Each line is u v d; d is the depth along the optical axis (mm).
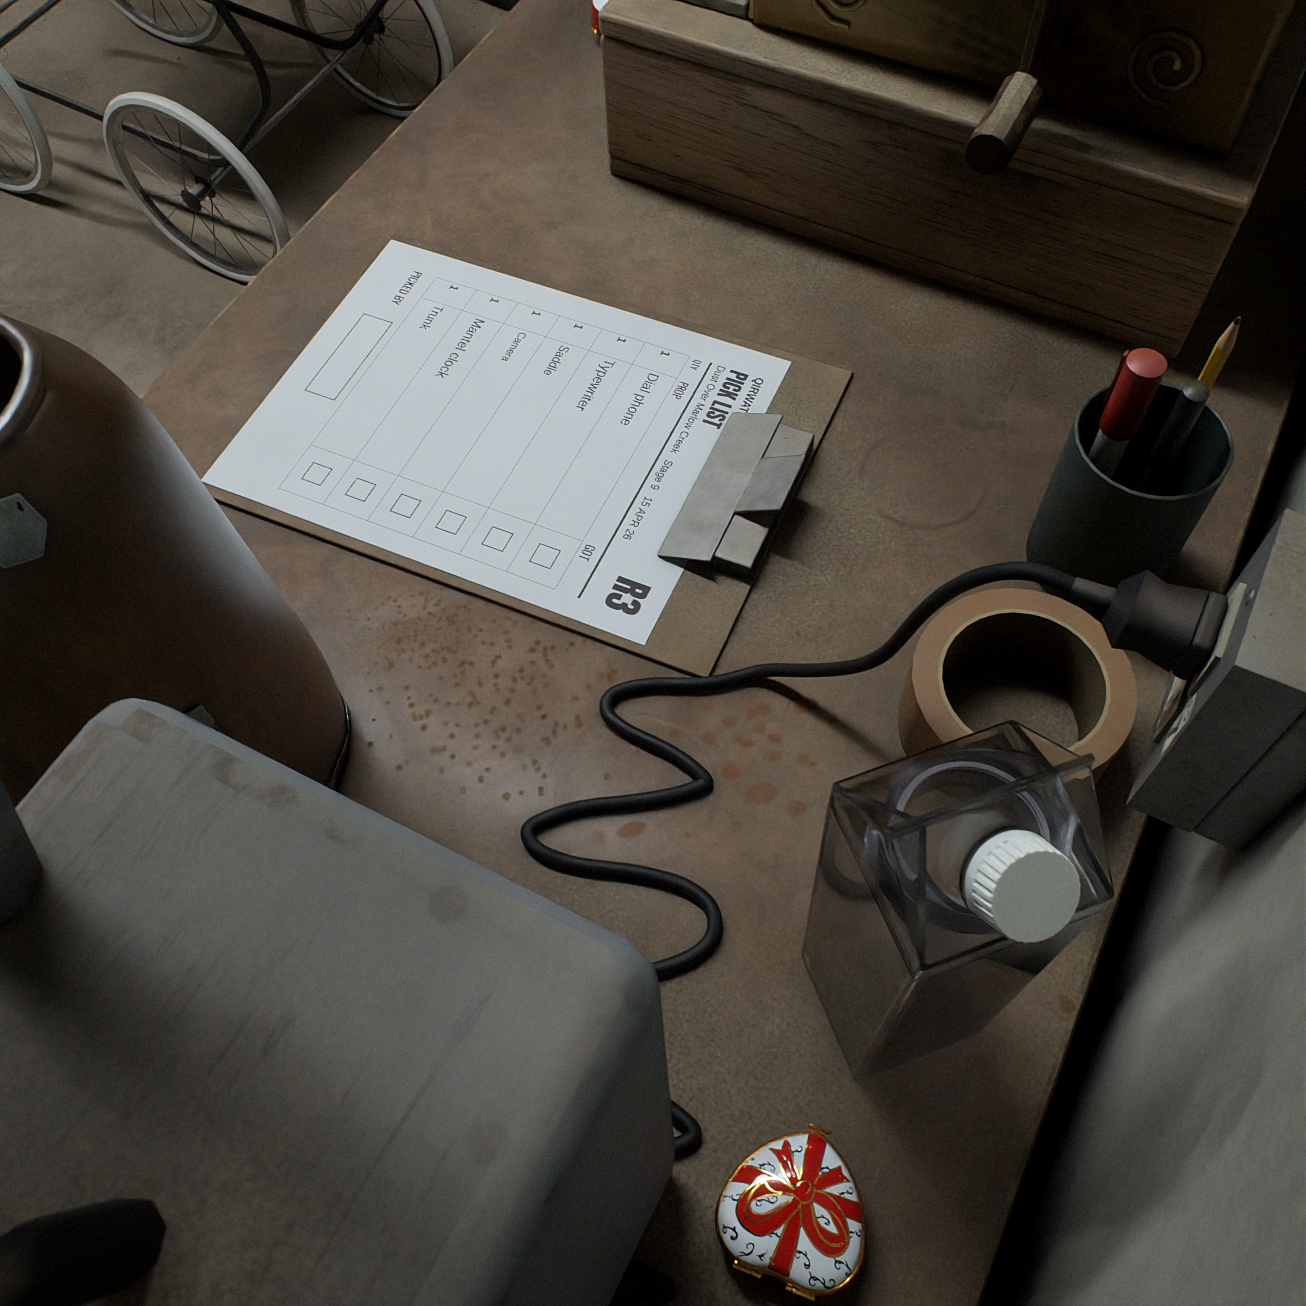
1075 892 350
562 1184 250
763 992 546
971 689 622
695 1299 485
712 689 625
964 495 684
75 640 397
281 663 519
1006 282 743
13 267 2094
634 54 740
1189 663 434
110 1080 251
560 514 679
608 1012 258
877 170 723
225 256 2097
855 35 689
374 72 2349
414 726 618
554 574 659
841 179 740
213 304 2039
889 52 687
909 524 675
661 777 601
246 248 2106
